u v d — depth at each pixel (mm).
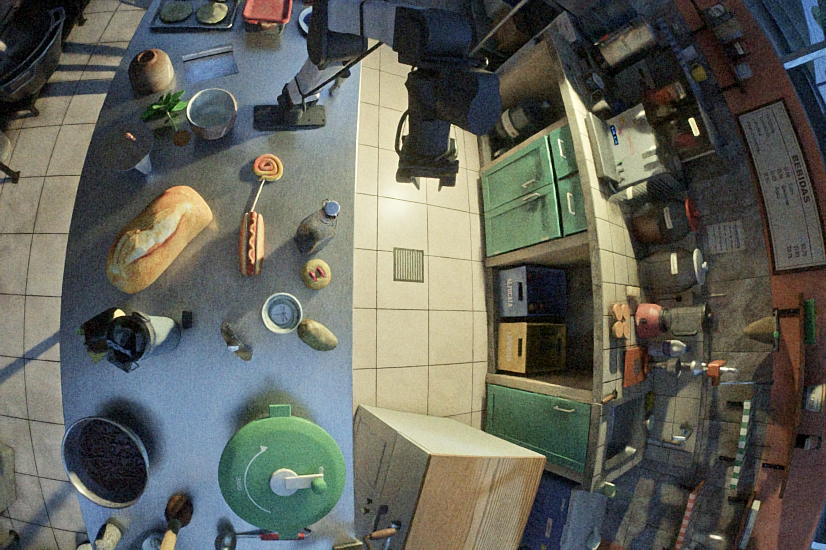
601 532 1556
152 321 489
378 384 1780
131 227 545
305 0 831
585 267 1967
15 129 1008
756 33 644
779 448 715
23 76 766
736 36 725
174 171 673
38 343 1084
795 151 654
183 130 680
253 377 718
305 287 783
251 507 543
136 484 544
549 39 1413
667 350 1308
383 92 1948
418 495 988
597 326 1281
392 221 1891
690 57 994
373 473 1325
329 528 746
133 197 630
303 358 767
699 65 943
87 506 507
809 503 480
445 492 1014
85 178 577
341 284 819
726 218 1071
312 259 795
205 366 677
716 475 992
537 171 1640
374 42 1962
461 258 2057
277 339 748
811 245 649
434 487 1000
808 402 575
